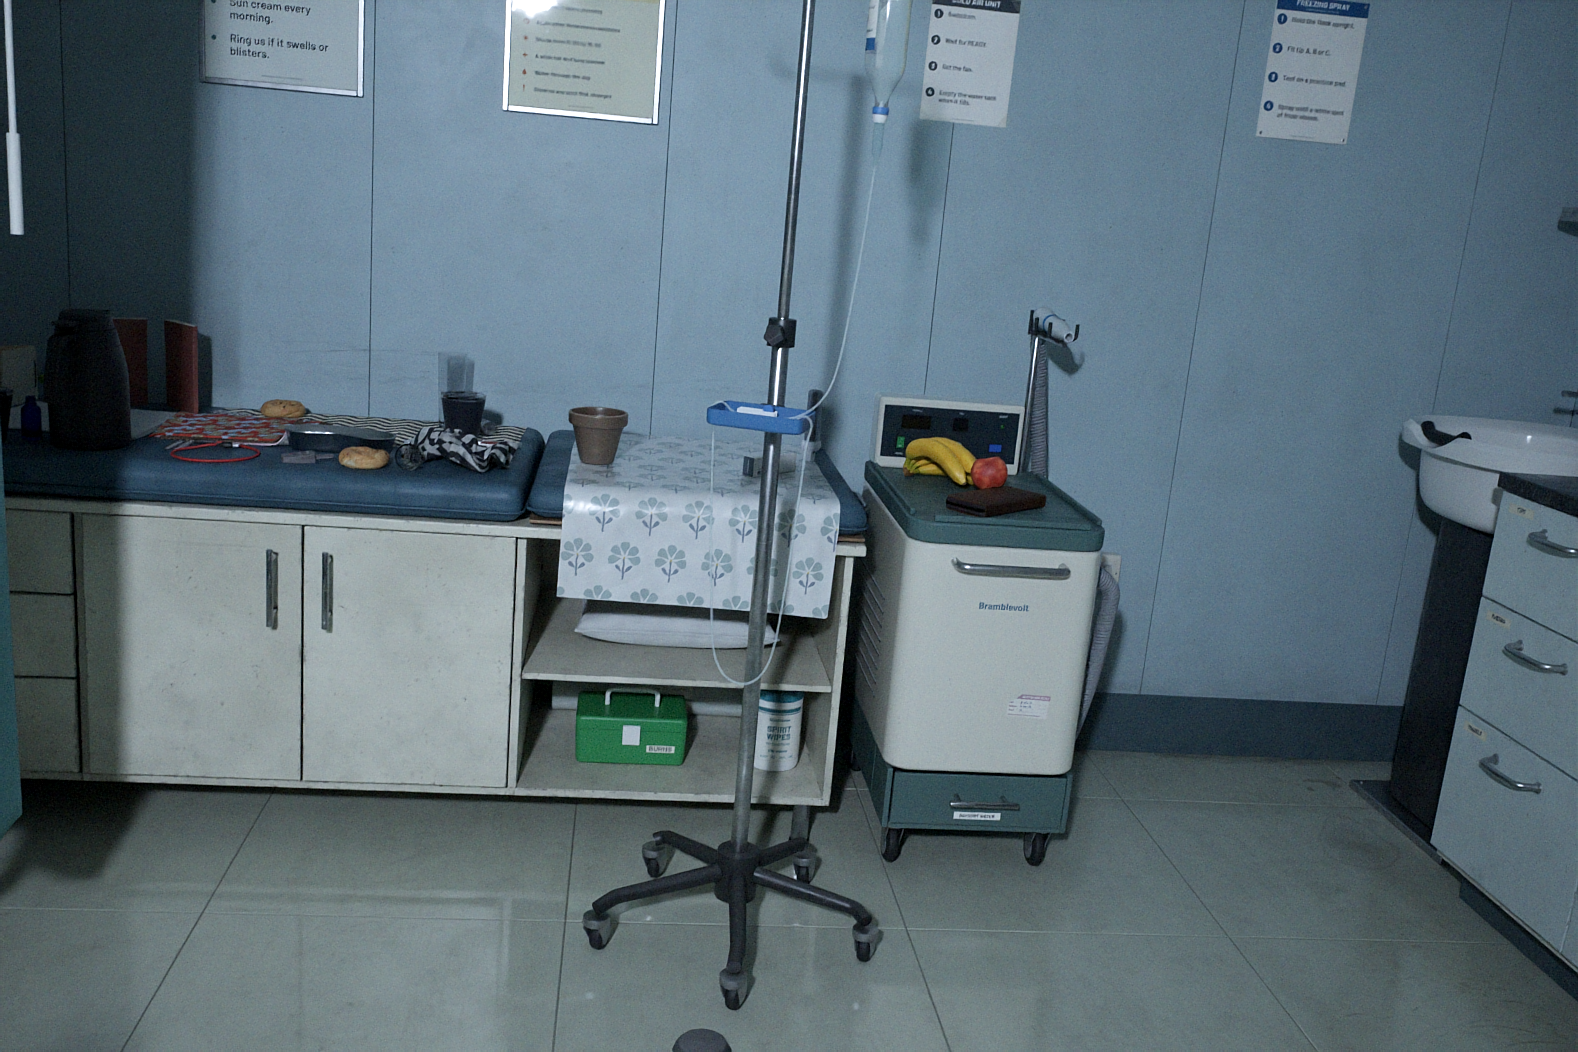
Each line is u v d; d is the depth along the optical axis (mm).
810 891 2432
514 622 2640
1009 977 2430
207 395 3065
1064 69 3092
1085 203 3168
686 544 2598
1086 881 2803
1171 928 2647
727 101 3033
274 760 2637
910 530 2607
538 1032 2160
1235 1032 2326
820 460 3032
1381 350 3325
